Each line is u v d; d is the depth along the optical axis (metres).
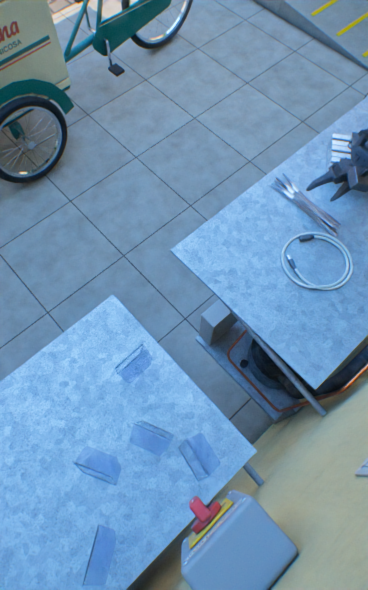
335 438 0.629
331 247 0.909
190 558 0.377
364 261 0.893
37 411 0.757
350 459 0.484
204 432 0.740
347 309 0.844
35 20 1.809
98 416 0.753
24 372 0.788
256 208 0.955
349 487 0.413
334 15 2.867
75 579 0.645
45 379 0.782
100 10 2.314
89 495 0.696
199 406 0.760
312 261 0.893
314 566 0.333
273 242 0.915
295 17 2.892
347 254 0.897
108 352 0.805
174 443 0.732
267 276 0.878
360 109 1.095
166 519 0.680
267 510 0.607
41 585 0.641
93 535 0.671
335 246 0.910
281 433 1.229
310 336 0.819
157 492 0.698
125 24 2.440
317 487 0.500
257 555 0.373
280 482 0.691
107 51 2.450
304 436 0.865
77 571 0.649
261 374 1.253
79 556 0.658
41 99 1.993
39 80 1.928
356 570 0.277
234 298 0.855
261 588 0.362
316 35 2.856
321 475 0.528
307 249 0.907
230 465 0.716
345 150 0.979
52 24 1.877
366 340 1.422
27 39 1.840
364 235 0.922
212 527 0.417
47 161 2.305
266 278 0.876
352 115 1.085
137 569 0.650
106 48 2.436
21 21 1.768
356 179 0.769
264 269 0.885
